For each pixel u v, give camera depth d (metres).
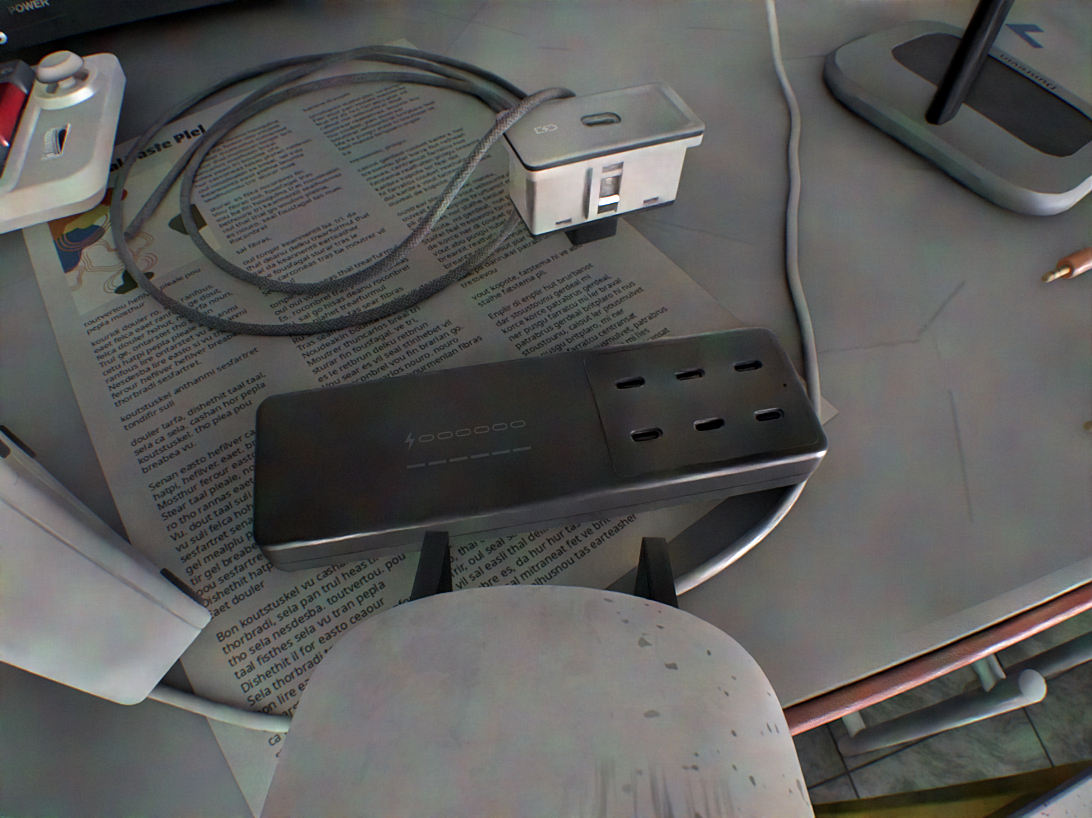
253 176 0.238
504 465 0.156
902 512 0.173
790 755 0.084
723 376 0.171
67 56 0.228
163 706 0.141
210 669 0.146
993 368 0.201
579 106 0.192
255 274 0.211
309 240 0.220
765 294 0.214
